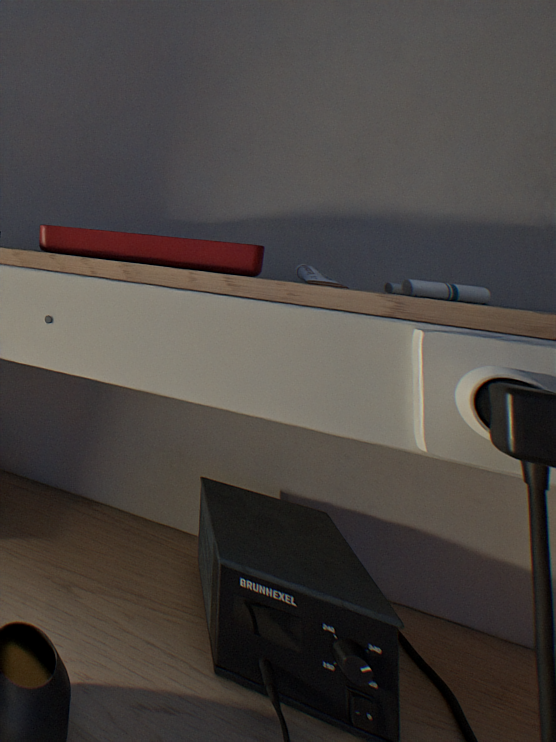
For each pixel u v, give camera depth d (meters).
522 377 0.266
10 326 0.412
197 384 0.346
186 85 0.609
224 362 0.342
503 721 0.327
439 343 0.290
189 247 0.393
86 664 0.333
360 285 0.496
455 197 0.479
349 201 0.514
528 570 0.411
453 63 0.501
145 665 0.338
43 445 0.594
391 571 0.445
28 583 0.406
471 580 0.423
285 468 0.492
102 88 0.654
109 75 0.654
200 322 0.353
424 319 0.306
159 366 0.358
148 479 0.541
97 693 0.312
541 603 0.236
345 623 0.311
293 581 0.325
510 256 0.454
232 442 0.515
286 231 0.533
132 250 0.412
